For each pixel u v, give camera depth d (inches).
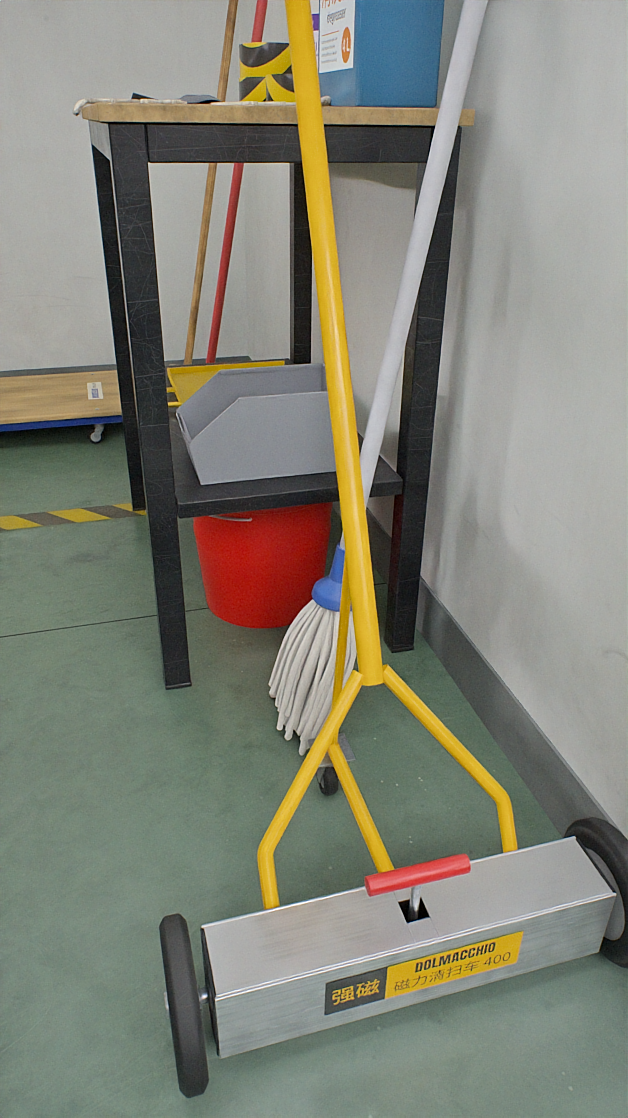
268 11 72.25
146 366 38.53
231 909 35.04
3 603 56.72
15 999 31.36
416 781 41.95
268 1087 28.63
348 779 36.50
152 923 34.39
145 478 41.34
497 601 42.78
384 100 36.24
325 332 29.95
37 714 46.27
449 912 29.48
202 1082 26.01
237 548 50.70
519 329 37.13
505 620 42.16
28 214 87.25
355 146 36.30
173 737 44.70
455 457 45.63
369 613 30.53
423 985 29.55
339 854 37.73
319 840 38.45
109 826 39.05
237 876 36.57
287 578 52.20
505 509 40.63
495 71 36.36
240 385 48.52
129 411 65.62
